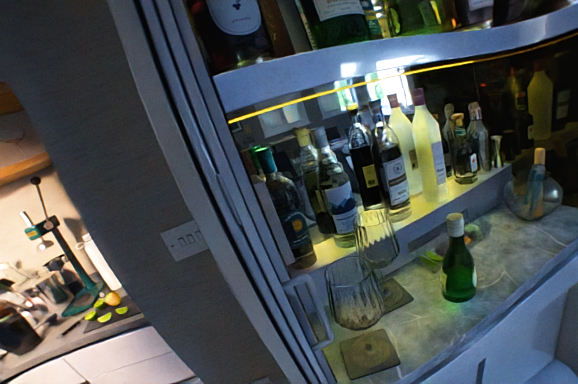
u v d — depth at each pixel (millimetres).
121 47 462
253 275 241
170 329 650
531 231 575
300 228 568
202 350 696
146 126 523
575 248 501
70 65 437
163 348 837
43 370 718
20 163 783
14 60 407
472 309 451
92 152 497
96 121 485
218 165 208
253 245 234
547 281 492
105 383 798
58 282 967
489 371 656
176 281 625
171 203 579
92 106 474
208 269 643
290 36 341
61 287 974
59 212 1034
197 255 626
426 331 451
